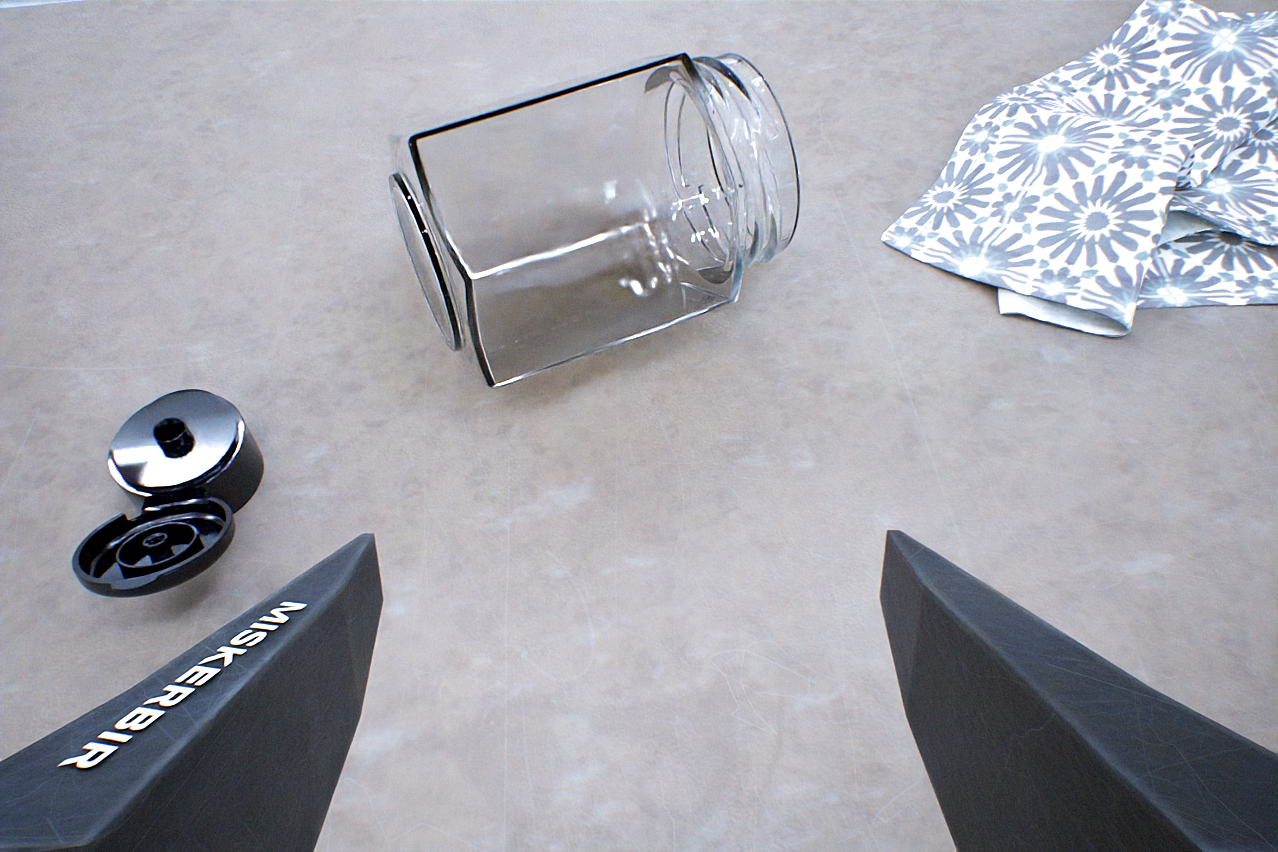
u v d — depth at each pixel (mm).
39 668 253
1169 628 243
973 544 259
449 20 434
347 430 295
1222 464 270
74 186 375
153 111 403
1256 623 242
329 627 108
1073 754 83
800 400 292
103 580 232
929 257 324
